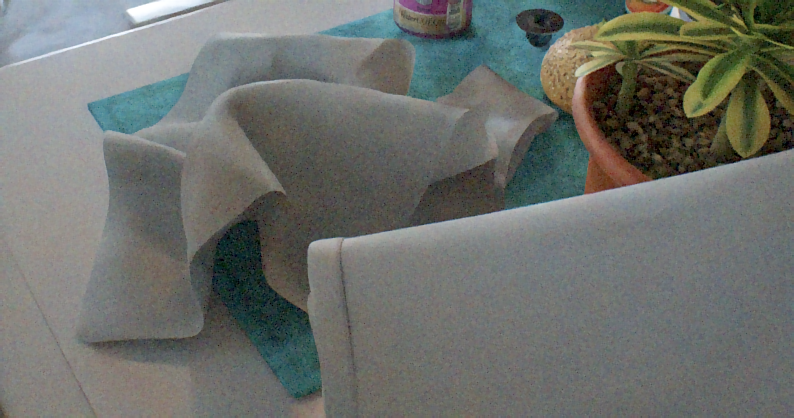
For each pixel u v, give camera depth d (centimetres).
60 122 68.0
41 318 54.4
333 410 40.9
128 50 74.8
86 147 65.9
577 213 41.6
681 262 40.3
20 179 63.4
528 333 40.8
